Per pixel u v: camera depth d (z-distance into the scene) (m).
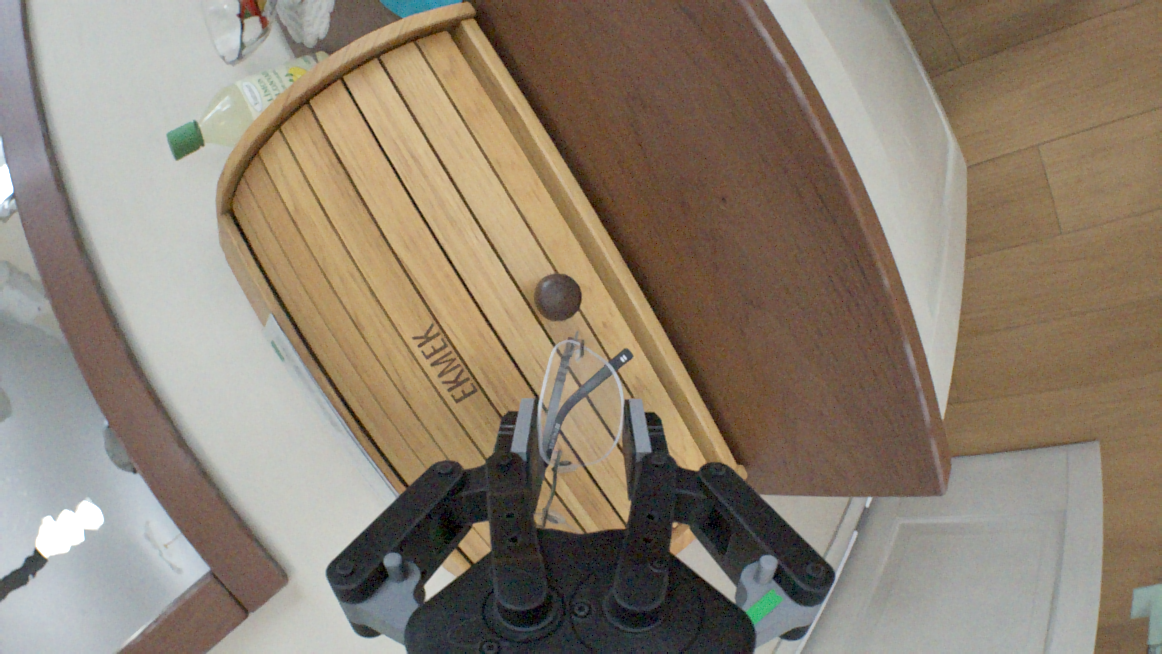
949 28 0.656
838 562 1.046
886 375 0.253
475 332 0.297
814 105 0.211
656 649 0.096
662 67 0.243
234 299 0.447
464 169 0.287
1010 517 0.831
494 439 0.312
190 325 0.414
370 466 0.364
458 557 0.390
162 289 0.398
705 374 0.351
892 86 0.405
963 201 0.550
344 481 0.489
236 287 0.450
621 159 0.296
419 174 0.279
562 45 0.273
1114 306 0.648
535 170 0.322
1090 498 0.681
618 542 0.127
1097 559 0.565
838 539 1.055
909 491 0.279
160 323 0.393
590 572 0.118
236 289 0.450
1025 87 0.610
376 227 0.280
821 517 1.038
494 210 0.294
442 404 0.308
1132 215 0.548
